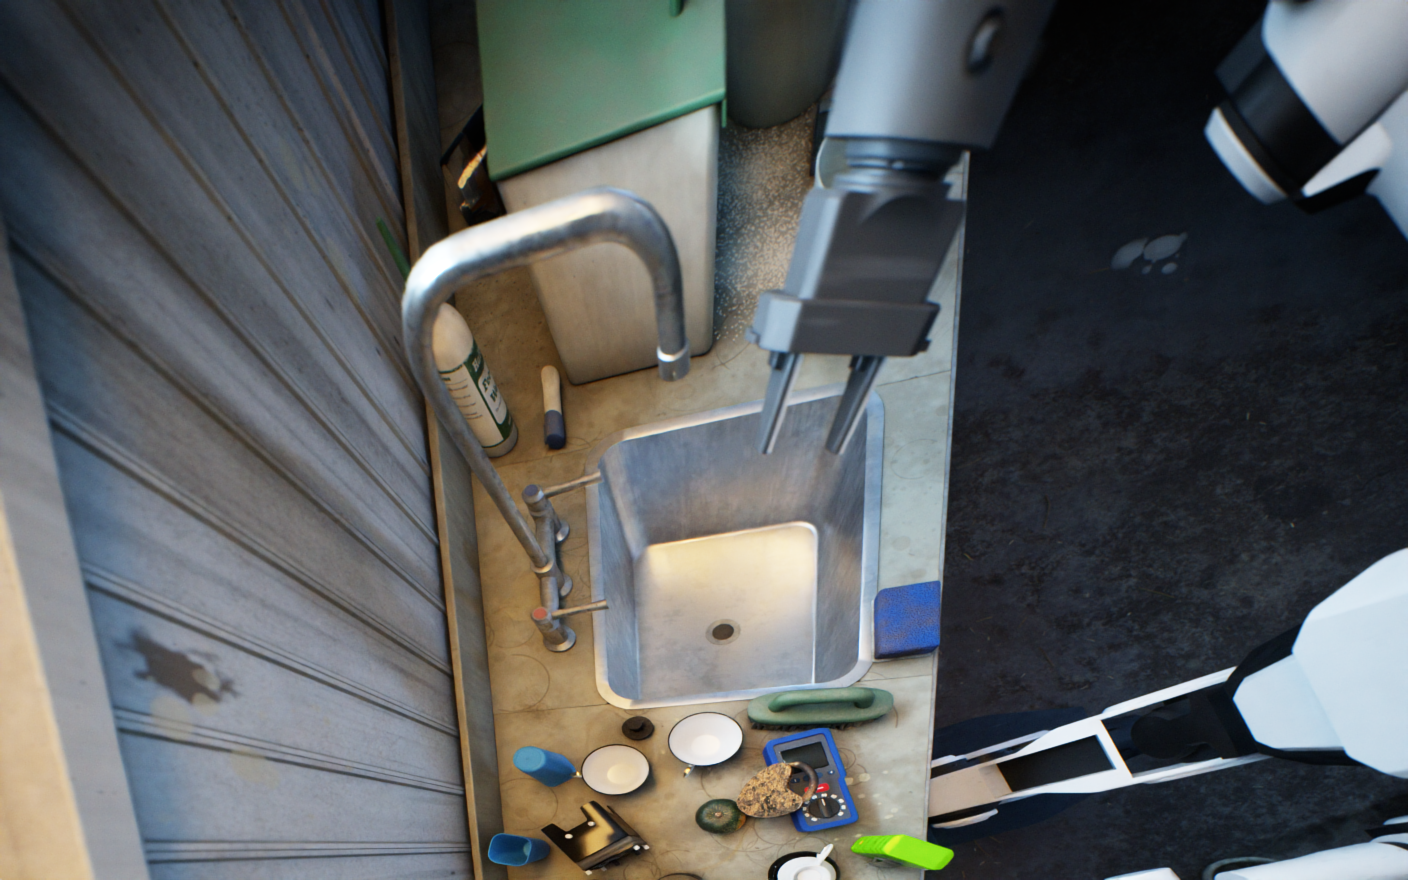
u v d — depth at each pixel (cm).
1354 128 24.2
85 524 26.3
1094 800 130.4
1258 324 107.6
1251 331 108.1
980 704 132.0
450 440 59.7
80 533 26.1
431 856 57.9
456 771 63.8
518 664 68.2
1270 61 23.5
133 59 28.8
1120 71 105.2
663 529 76.1
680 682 82.9
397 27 50.5
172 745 30.4
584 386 60.0
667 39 36.4
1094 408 116.1
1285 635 43.2
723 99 36.7
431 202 56.3
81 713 25.3
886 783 60.8
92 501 26.6
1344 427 107.7
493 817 69.8
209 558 32.8
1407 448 106.2
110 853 26.4
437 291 29.8
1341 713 38.7
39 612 23.8
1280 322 106.9
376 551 48.6
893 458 54.6
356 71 46.8
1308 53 22.6
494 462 63.9
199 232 32.4
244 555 35.3
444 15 56.2
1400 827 50.0
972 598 128.1
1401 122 23.7
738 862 66.6
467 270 28.7
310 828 40.7
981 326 117.8
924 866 50.0
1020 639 127.4
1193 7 101.3
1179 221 107.4
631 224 26.8
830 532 68.7
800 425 58.3
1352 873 51.0
